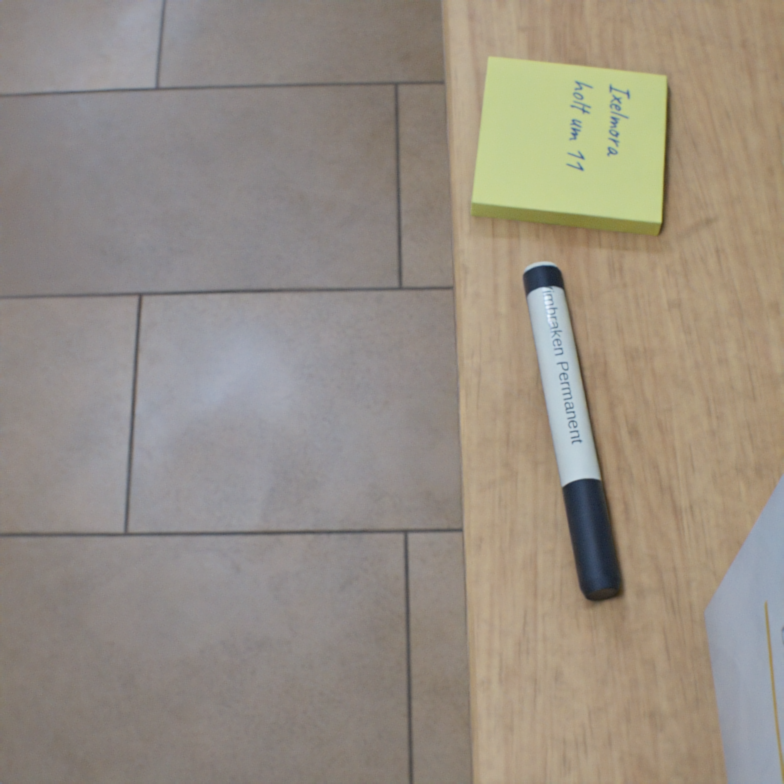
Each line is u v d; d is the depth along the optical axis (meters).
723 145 0.656
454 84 0.669
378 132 1.928
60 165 1.910
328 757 1.587
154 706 1.610
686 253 0.632
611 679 0.554
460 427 0.605
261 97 1.953
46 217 1.876
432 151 1.916
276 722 1.603
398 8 2.017
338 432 1.749
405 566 1.679
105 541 1.692
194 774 1.579
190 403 1.765
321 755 1.588
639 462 0.591
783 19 0.687
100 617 1.653
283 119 1.938
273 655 1.635
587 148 0.642
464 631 1.647
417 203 1.882
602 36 0.681
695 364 0.609
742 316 0.619
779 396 0.603
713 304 0.621
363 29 2.002
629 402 0.602
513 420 0.599
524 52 0.677
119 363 1.788
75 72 1.974
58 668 1.628
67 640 1.642
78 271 1.842
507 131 0.646
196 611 1.657
